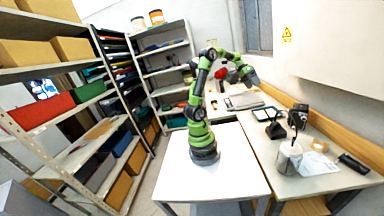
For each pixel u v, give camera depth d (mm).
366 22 227
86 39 993
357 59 261
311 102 585
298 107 548
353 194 366
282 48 558
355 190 353
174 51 1942
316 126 544
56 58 747
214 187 449
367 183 299
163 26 1504
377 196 331
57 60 752
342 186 315
